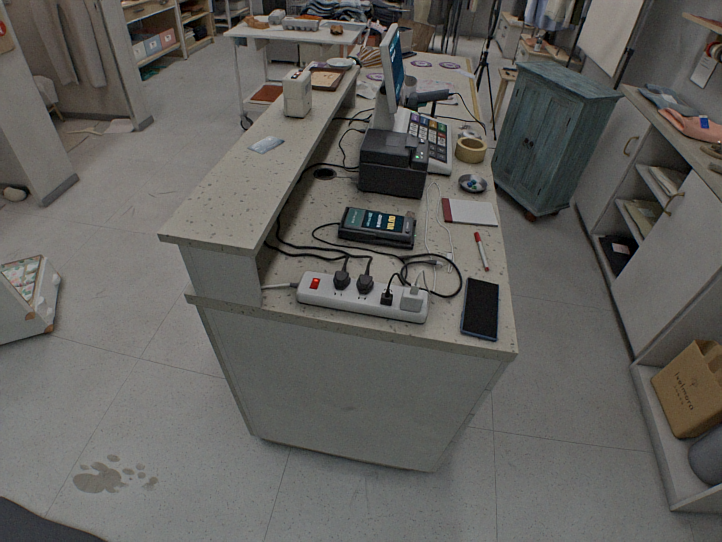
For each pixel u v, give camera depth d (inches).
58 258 81.97
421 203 42.54
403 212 41.15
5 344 64.99
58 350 65.19
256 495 51.10
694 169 57.20
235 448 55.63
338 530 48.53
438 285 33.67
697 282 53.68
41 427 54.93
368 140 41.08
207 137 125.91
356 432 45.47
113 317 71.39
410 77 64.07
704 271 52.52
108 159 113.86
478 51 225.73
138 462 52.90
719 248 50.07
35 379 60.67
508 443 58.01
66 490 48.89
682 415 55.30
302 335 32.50
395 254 36.29
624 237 88.25
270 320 31.83
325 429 46.60
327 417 43.82
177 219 28.07
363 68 76.41
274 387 40.78
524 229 97.84
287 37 105.22
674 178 70.74
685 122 63.15
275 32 108.60
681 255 58.19
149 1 151.59
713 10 70.29
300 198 42.08
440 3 192.43
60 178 98.57
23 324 63.91
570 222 101.34
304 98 40.29
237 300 30.71
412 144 40.36
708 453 49.52
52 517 46.10
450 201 42.59
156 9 157.18
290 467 54.19
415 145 40.23
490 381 32.53
